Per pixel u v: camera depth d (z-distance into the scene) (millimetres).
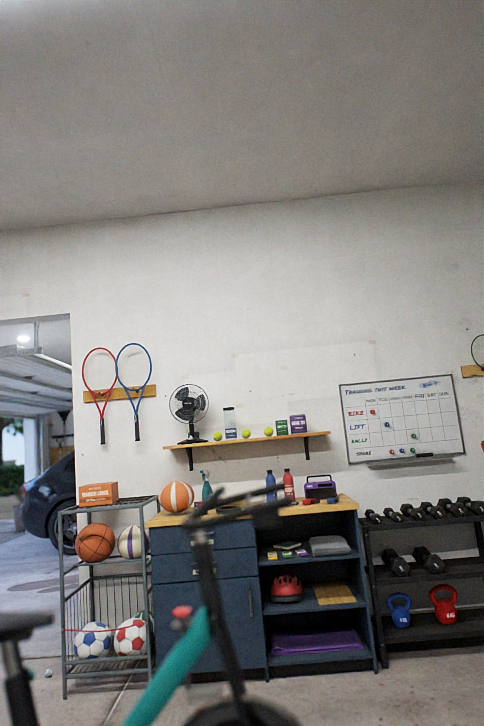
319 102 2461
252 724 1343
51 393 6738
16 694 1363
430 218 3371
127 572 3077
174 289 3373
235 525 2622
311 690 2389
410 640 2589
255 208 3444
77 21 1876
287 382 3229
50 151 2652
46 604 4219
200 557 1406
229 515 1240
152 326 3336
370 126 2694
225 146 2753
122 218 3479
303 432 2983
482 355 3198
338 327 3274
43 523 6302
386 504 3072
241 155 2854
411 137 2832
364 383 3184
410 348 3228
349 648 2595
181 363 3284
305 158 2946
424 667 2512
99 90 2241
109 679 2705
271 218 3426
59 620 3770
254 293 3341
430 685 2333
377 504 3074
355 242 3368
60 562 2641
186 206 3398
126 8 1840
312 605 2591
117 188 3085
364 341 3250
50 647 3245
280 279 3349
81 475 3191
